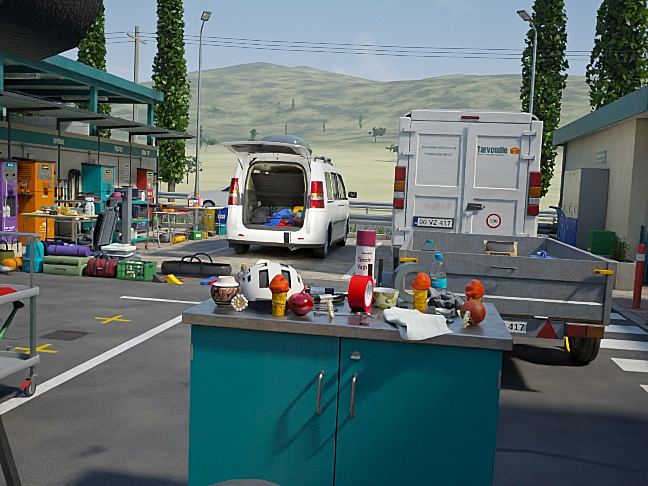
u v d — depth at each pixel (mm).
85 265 7899
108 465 2686
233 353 1743
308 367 1710
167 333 5080
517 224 8308
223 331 1743
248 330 1730
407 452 1682
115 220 9854
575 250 4571
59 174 12114
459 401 1647
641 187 9643
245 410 1751
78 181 12619
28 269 7874
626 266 8597
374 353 1675
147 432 3063
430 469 1675
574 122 12619
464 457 1657
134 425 3142
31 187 10682
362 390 1689
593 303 3776
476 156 8339
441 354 1645
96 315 5620
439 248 5884
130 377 3904
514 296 3855
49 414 3229
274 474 1752
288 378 1722
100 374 3935
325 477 1727
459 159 8378
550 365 4615
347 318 1748
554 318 3841
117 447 2873
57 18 158
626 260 9212
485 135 8292
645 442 3199
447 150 8397
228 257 10495
